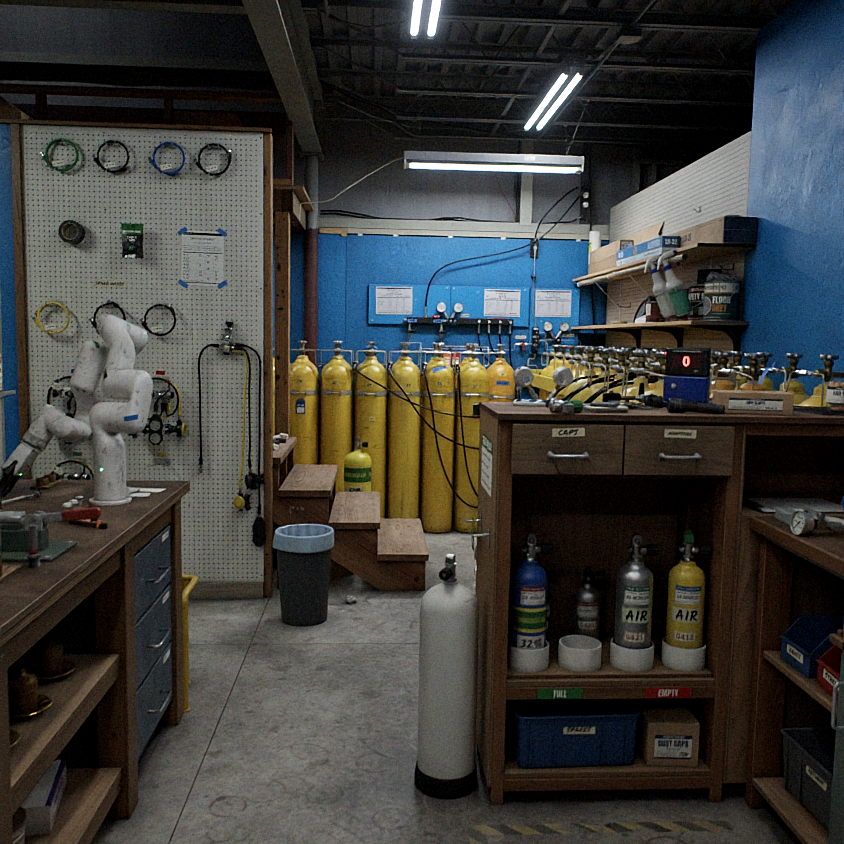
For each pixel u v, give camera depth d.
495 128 6.142
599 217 6.623
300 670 3.521
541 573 2.535
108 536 2.173
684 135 6.578
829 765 2.494
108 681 2.276
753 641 2.525
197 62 6.186
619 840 2.362
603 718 2.549
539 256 6.450
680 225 4.949
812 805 2.320
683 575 2.557
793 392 3.230
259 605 4.357
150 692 2.683
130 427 2.532
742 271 4.102
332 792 2.584
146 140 4.208
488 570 2.554
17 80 6.252
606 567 2.877
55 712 1.996
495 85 6.108
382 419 5.961
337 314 6.403
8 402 4.292
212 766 2.726
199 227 4.266
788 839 2.382
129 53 6.298
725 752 2.555
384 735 2.960
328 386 5.892
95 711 2.475
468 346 6.307
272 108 6.379
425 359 5.929
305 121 5.231
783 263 3.690
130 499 2.615
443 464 5.989
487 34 5.089
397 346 6.455
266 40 3.806
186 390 4.345
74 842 2.045
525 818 2.462
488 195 6.548
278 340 5.359
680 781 2.556
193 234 4.266
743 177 4.104
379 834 2.370
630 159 6.583
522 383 2.833
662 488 2.860
